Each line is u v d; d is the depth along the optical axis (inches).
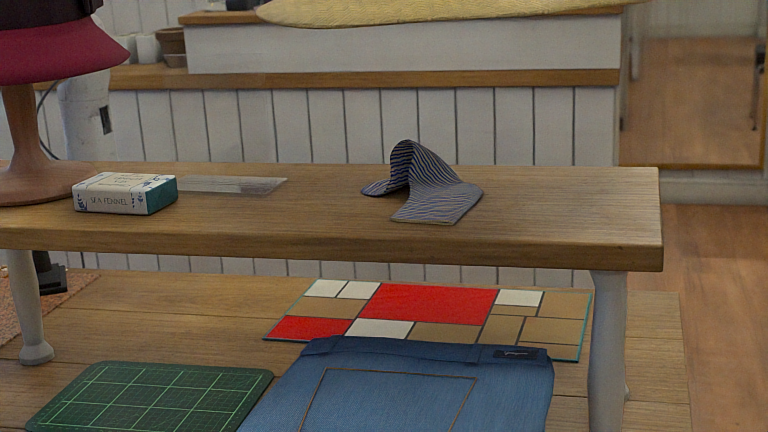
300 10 31.83
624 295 40.97
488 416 31.96
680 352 46.46
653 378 44.13
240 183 41.70
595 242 32.39
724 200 167.76
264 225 35.97
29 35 37.44
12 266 47.51
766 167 165.00
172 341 50.68
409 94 95.27
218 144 101.75
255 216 37.09
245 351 49.07
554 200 37.04
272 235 35.04
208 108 100.75
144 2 182.22
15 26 37.13
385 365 35.67
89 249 37.04
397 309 52.89
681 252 146.88
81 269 61.85
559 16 89.05
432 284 56.34
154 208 38.01
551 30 89.60
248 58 97.37
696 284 134.76
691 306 127.79
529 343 48.02
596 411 35.32
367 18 29.53
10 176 41.25
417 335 49.58
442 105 94.84
